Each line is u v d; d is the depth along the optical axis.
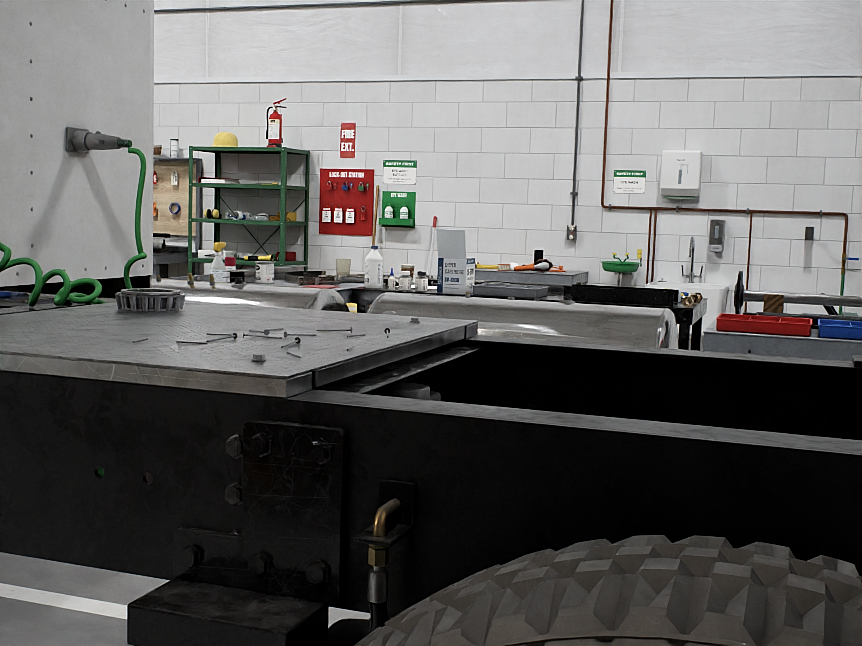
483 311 4.690
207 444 1.452
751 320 4.170
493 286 5.762
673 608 0.844
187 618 1.343
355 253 9.204
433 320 2.187
